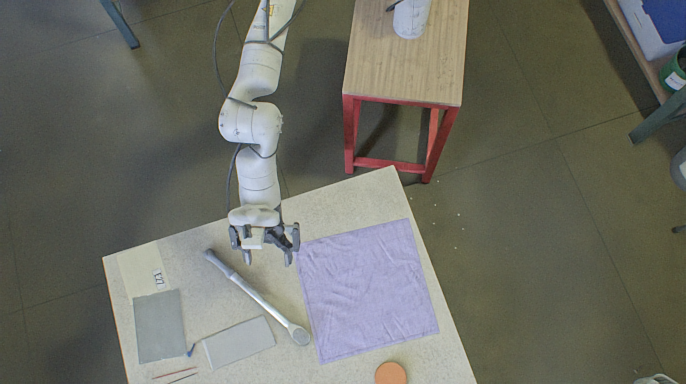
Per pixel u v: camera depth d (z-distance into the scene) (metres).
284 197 2.149
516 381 1.938
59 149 2.222
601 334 1.979
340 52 2.331
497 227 2.101
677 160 2.094
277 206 1.055
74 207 2.149
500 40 2.337
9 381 1.961
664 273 2.039
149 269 1.305
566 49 2.321
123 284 1.296
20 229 2.126
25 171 2.196
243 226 0.966
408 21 1.490
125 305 1.281
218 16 2.393
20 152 2.221
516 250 2.074
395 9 1.502
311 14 2.388
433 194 2.143
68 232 2.120
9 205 2.156
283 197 2.149
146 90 2.294
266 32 0.960
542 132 2.212
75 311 2.031
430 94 1.514
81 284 2.060
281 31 0.968
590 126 2.217
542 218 2.108
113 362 1.977
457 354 1.239
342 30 2.363
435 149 1.818
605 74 2.284
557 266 2.054
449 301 2.023
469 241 2.087
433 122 2.085
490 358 1.962
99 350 1.989
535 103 2.250
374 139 2.214
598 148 2.188
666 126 2.212
